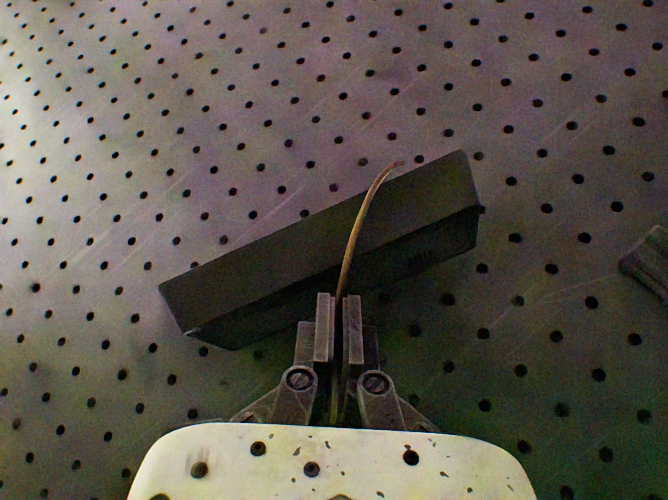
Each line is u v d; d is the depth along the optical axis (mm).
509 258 248
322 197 290
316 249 211
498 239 253
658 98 259
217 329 228
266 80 337
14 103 402
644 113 258
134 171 337
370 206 211
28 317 313
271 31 355
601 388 215
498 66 293
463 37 308
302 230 214
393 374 241
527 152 267
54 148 368
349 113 308
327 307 180
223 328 230
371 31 330
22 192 358
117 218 329
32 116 389
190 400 263
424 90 300
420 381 236
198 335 226
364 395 148
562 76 282
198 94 349
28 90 404
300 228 215
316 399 154
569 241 243
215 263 219
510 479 113
